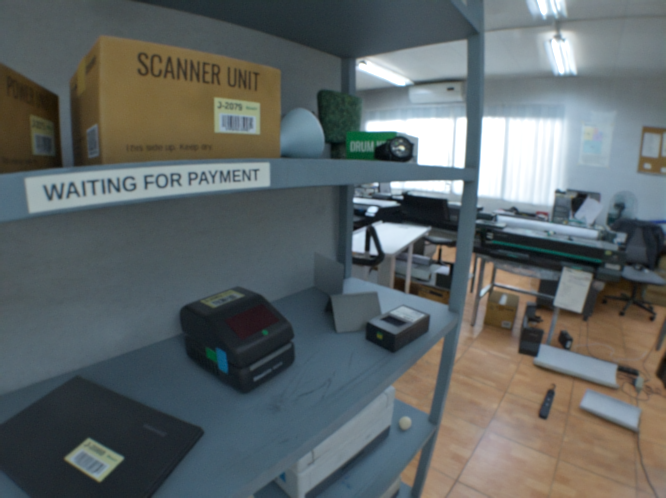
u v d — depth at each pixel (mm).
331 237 1078
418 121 5299
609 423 1420
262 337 543
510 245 2283
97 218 550
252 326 548
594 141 3612
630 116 3218
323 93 765
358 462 807
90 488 295
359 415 764
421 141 5357
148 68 307
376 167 429
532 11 2002
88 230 541
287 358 589
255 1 546
